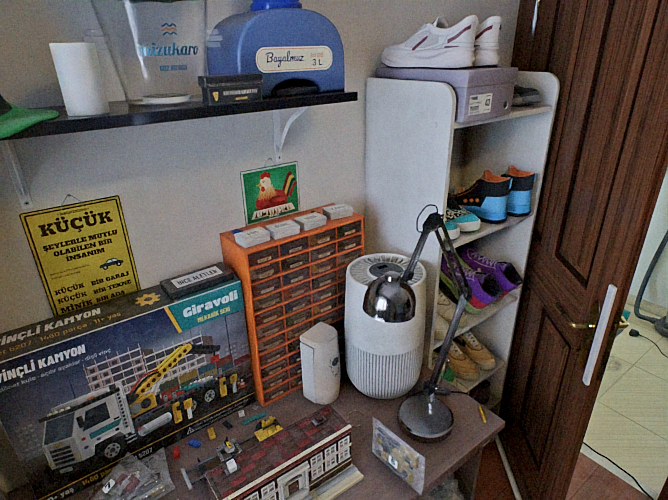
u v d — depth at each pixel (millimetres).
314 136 1317
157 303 1070
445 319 1551
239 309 1196
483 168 1704
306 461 1008
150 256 1132
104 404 1047
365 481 1096
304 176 1343
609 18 1196
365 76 1359
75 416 1013
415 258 1007
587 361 1286
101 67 932
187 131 1085
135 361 1059
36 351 915
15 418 933
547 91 1430
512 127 1562
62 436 1010
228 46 938
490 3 1592
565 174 1422
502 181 1421
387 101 1305
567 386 1406
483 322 1913
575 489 1843
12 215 922
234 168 1194
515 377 1862
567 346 1425
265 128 1211
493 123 1618
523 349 1774
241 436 1228
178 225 1150
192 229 1178
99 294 1080
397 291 946
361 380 1309
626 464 1947
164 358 1105
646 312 3021
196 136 1103
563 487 1481
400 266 1280
